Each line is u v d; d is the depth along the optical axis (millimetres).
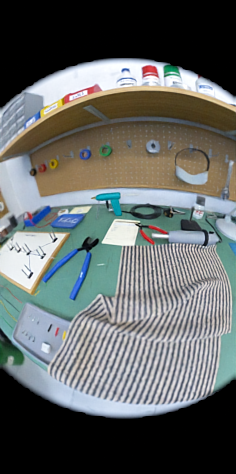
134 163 460
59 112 171
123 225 437
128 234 393
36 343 126
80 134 386
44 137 335
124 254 323
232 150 276
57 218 510
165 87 102
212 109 123
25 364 319
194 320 164
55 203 692
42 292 231
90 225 456
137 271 277
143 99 168
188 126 286
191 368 90
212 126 242
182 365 100
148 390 72
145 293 228
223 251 293
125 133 371
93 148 433
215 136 271
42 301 212
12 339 112
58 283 256
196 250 309
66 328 168
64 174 537
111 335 164
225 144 275
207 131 269
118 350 140
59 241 371
